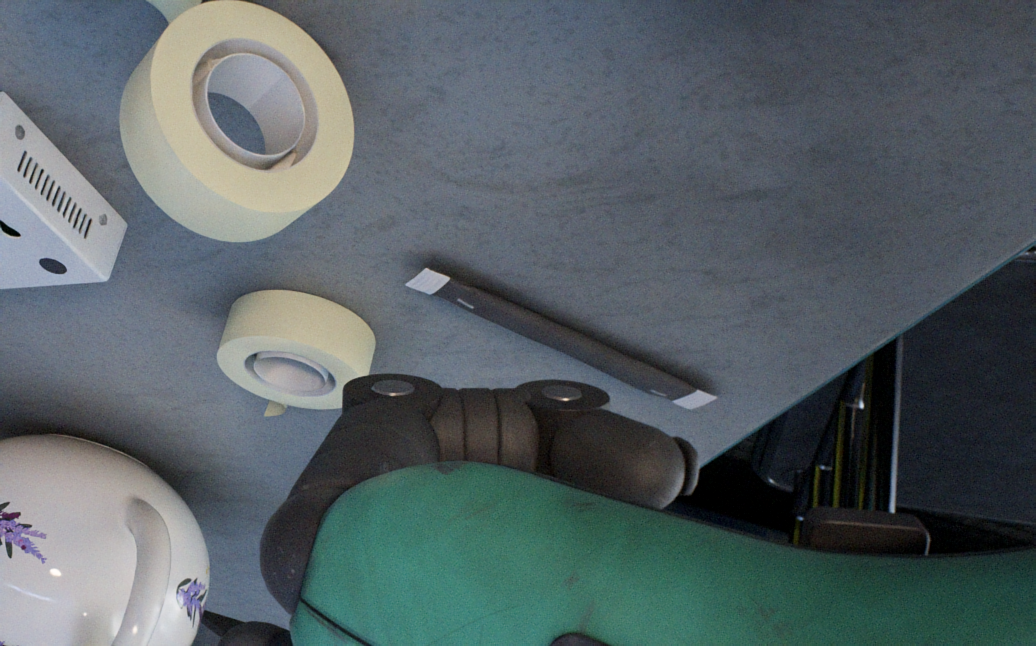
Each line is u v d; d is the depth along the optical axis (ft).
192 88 0.929
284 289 1.345
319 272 1.288
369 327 1.365
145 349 1.605
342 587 0.612
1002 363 4.241
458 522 0.569
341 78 0.993
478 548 0.555
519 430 0.810
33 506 1.818
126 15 1.000
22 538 1.797
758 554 0.498
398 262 1.224
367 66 0.970
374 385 0.846
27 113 1.176
